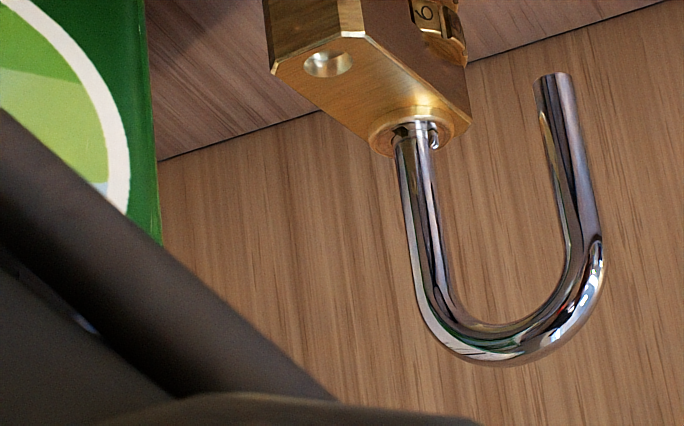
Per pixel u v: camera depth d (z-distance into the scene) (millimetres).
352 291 272
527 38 272
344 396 265
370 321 269
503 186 269
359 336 268
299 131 288
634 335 250
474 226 268
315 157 285
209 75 271
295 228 281
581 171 192
